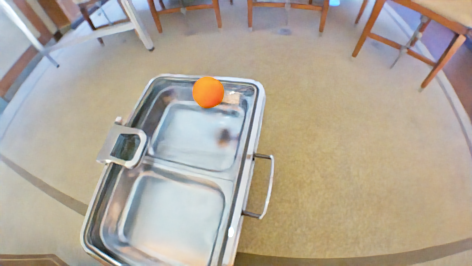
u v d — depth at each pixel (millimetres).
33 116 882
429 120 578
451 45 416
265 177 558
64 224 507
